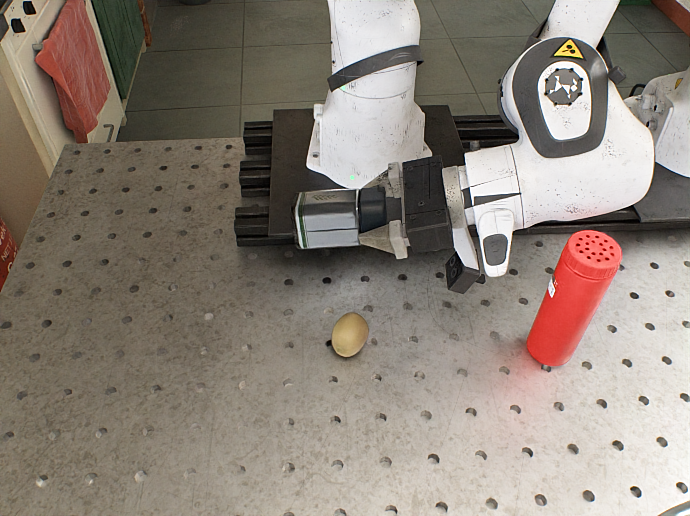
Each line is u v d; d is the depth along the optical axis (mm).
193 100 2697
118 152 949
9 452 598
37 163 1672
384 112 742
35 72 1628
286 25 3228
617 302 747
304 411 637
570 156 543
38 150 1651
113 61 2381
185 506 565
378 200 606
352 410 639
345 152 794
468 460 601
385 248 602
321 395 651
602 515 563
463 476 589
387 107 737
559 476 590
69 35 1770
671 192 827
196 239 815
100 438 624
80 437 612
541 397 652
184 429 620
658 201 813
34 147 1631
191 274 770
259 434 618
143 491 574
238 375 667
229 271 775
